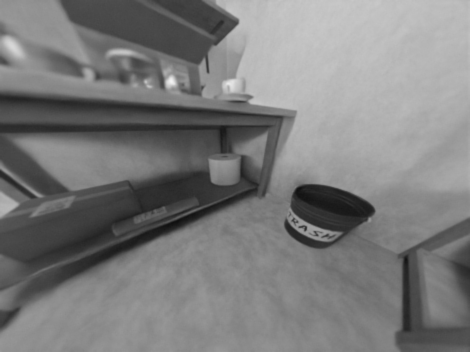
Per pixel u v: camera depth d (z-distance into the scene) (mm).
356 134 548
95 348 345
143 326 383
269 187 1103
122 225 537
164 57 348
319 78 574
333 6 467
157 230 745
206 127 1045
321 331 369
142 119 344
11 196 600
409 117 431
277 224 780
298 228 615
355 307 417
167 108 366
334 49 505
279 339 356
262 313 406
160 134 916
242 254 597
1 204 639
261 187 1006
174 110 379
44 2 473
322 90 582
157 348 344
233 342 352
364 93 488
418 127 425
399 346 336
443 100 375
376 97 469
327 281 489
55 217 447
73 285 486
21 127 539
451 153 397
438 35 347
